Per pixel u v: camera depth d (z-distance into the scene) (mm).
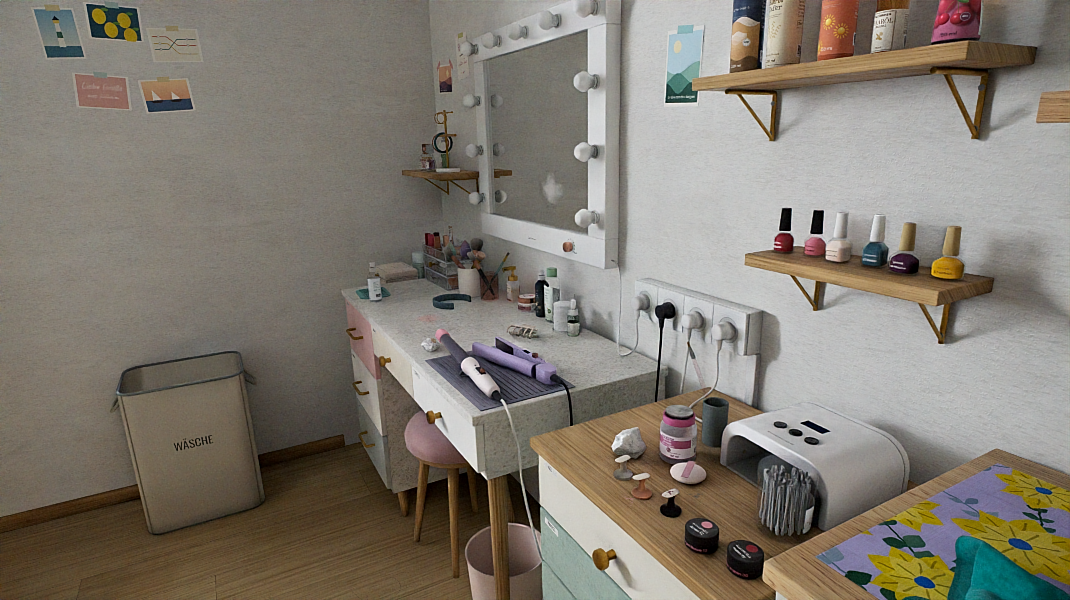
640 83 1344
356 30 2273
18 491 2088
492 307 1898
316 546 1972
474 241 2076
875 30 779
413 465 2054
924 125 836
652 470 951
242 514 2154
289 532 2047
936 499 689
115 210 2040
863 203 931
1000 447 813
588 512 942
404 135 2447
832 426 892
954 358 848
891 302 916
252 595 1765
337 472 2413
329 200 2365
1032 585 517
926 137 836
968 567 577
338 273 2445
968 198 802
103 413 2158
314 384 2500
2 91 1837
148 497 2008
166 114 2048
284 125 2229
